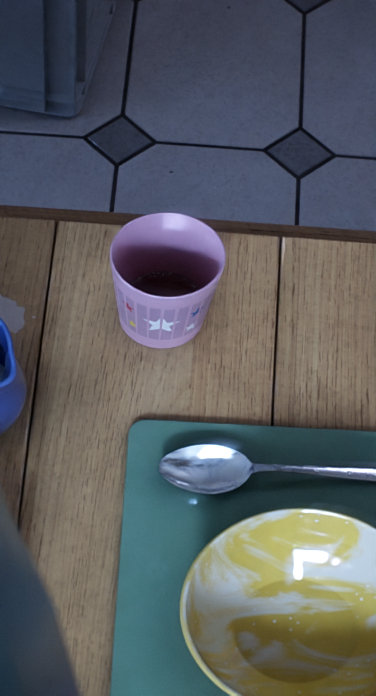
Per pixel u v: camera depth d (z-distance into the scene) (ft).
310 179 6.938
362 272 3.871
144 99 7.098
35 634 0.378
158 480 3.558
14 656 0.348
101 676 3.348
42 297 3.786
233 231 4.026
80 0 6.406
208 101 7.113
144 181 6.882
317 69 7.240
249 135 7.034
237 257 3.872
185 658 3.361
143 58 7.212
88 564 3.470
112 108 7.063
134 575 3.446
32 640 0.372
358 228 6.829
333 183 6.935
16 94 6.895
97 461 3.590
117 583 3.452
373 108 7.149
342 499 3.561
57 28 6.455
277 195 6.887
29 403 3.650
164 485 3.553
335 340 3.775
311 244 3.902
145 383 3.692
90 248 3.860
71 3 6.263
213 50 7.258
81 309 3.777
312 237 4.031
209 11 7.372
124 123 7.027
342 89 7.192
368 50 7.314
